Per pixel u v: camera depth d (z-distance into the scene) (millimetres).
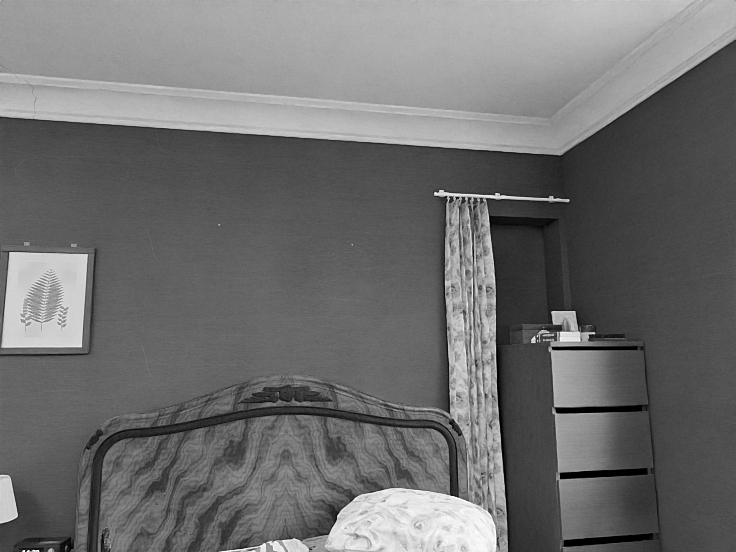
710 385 2224
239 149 2949
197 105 2870
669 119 2472
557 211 3263
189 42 2395
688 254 2349
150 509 2412
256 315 2838
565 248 3237
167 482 2441
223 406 2533
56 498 2542
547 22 2279
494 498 2817
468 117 3105
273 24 2274
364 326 2938
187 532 2427
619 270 2782
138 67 2590
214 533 2448
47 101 2752
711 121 2247
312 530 2529
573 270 3173
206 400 2518
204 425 2496
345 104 2950
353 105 2959
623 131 2774
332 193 3012
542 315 3343
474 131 3179
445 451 2701
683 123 2391
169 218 2825
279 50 2462
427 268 3054
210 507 2460
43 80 2669
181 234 2825
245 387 2564
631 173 2709
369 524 2117
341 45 2428
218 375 2759
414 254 3052
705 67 2282
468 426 2845
